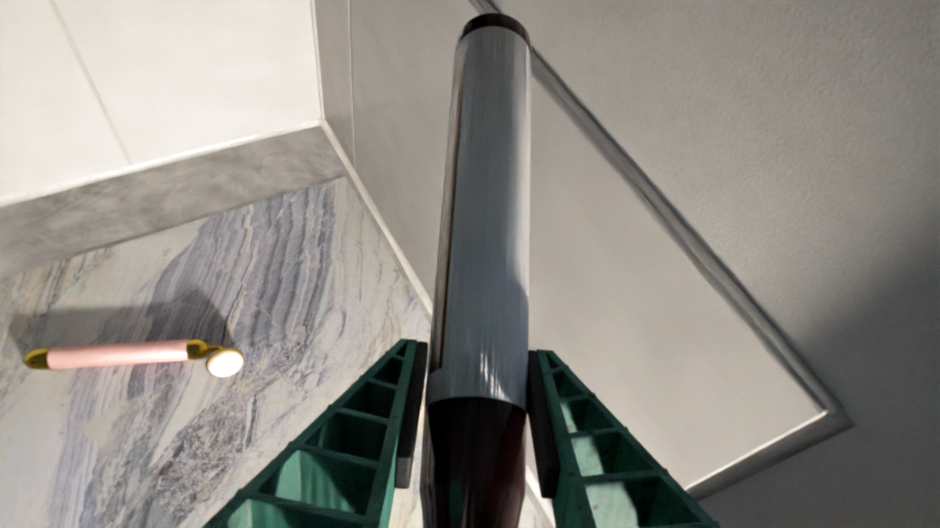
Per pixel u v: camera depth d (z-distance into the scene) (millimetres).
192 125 574
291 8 531
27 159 516
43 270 503
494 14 143
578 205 282
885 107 157
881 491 201
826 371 203
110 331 482
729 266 225
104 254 520
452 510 82
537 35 279
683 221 238
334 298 531
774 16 175
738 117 198
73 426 437
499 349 94
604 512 73
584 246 290
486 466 84
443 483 83
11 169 516
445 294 102
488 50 135
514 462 87
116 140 546
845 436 206
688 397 260
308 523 62
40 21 438
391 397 88
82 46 466
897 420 186
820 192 182
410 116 429
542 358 103
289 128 638
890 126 158
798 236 194
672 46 212
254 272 533
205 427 452
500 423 88
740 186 207
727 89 198
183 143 585
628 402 305
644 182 246
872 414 193
